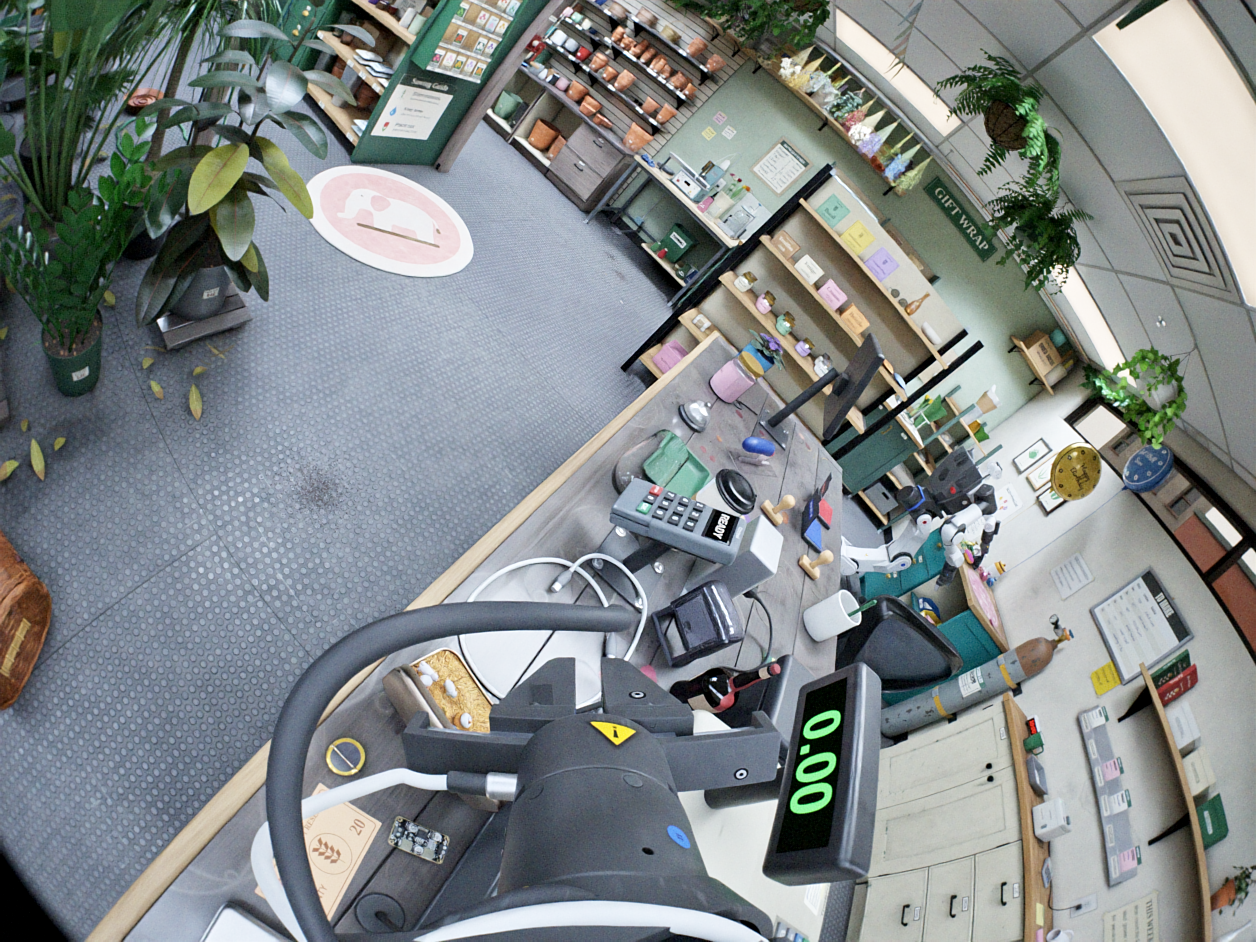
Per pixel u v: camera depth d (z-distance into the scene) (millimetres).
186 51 633
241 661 803
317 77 840
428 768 143
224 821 181
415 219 2440
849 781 217
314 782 267
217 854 152
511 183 3727
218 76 627
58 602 436
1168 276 1407
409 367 1834
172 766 490
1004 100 1443
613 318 3402
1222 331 1159
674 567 794
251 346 1310
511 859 86
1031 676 2034
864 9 2128
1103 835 931
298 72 725
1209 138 633
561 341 2755
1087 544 2357
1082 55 955
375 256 2032
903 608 1199
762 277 2909
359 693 356
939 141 3148
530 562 598
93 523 621
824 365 2736
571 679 218
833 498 1506
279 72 664
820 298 2501
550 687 206
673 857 86
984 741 1667
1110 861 779
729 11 2901
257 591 945
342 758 299
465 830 328
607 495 794
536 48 2480
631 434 953
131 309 943
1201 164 751
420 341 1963
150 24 401
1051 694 1823
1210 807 513
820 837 192
